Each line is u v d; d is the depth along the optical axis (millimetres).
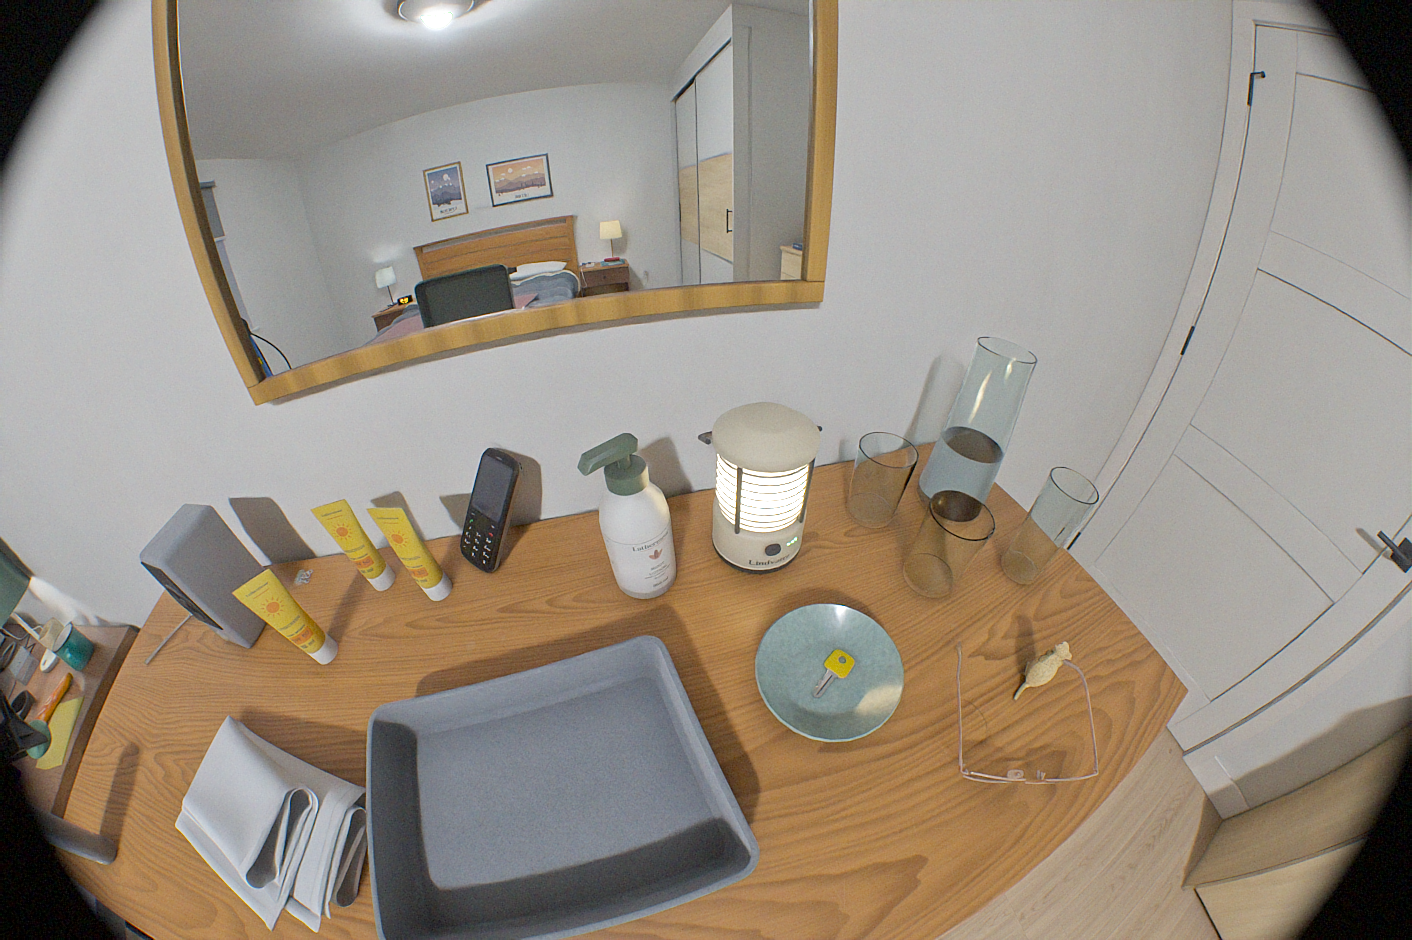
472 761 233
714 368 424
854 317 430
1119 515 953
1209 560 629
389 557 402
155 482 247
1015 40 240
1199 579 658
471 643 324
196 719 177
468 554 395
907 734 254
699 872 181
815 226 335
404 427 357
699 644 334
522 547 425
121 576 266
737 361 426
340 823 146
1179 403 703
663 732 267
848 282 401
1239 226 388
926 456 549
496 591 375
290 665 266
